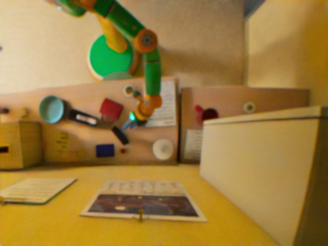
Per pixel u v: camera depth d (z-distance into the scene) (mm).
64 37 1807
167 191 612
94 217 463
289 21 896
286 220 286
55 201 588
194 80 1644
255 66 1340
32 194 652
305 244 263
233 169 495
